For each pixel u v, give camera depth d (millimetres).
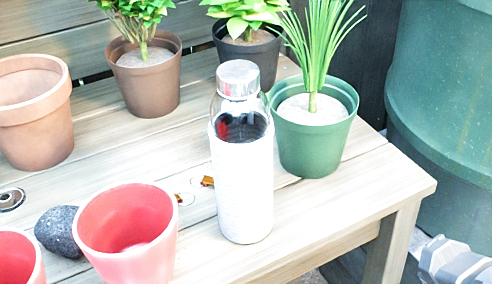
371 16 1323
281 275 691
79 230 516
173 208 528
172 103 813
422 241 1056
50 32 846
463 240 993
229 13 766
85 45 879
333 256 733
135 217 585
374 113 1560
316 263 720
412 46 904
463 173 881
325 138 635
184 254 600
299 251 606
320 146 644
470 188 902
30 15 807
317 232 619
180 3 924
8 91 735
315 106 663
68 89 687
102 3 710
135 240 601
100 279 576
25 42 826
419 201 716
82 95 870
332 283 1488
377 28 1359
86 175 712
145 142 765
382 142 748
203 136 772
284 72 908
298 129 624
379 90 1510
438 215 1002
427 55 862
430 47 849
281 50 1237
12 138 667
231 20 767
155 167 721
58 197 680
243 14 749
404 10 937
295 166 682
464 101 823
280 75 901
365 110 1530
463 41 780
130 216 582
